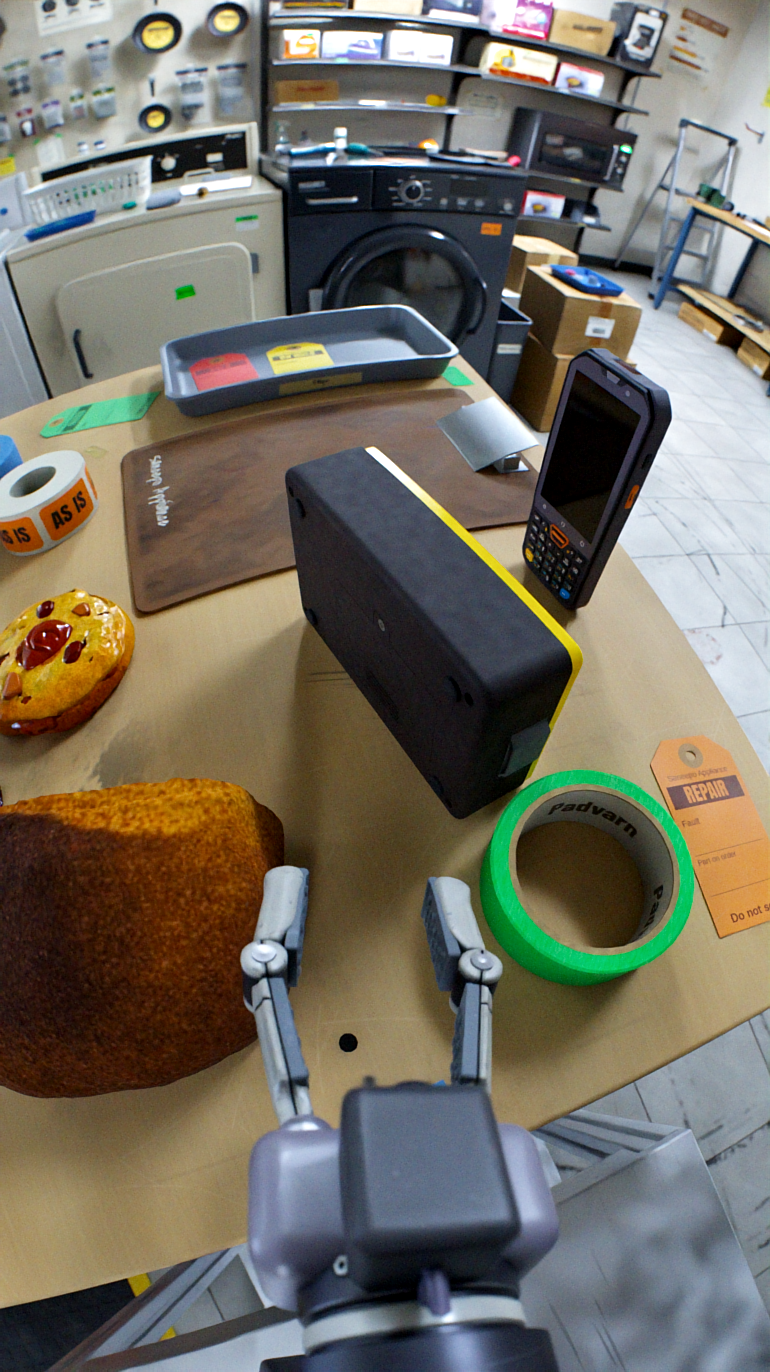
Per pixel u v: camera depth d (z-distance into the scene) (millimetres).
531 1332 74
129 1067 189
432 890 174
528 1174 97
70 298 699
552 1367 72
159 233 667
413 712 248
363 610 228
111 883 170
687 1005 283
